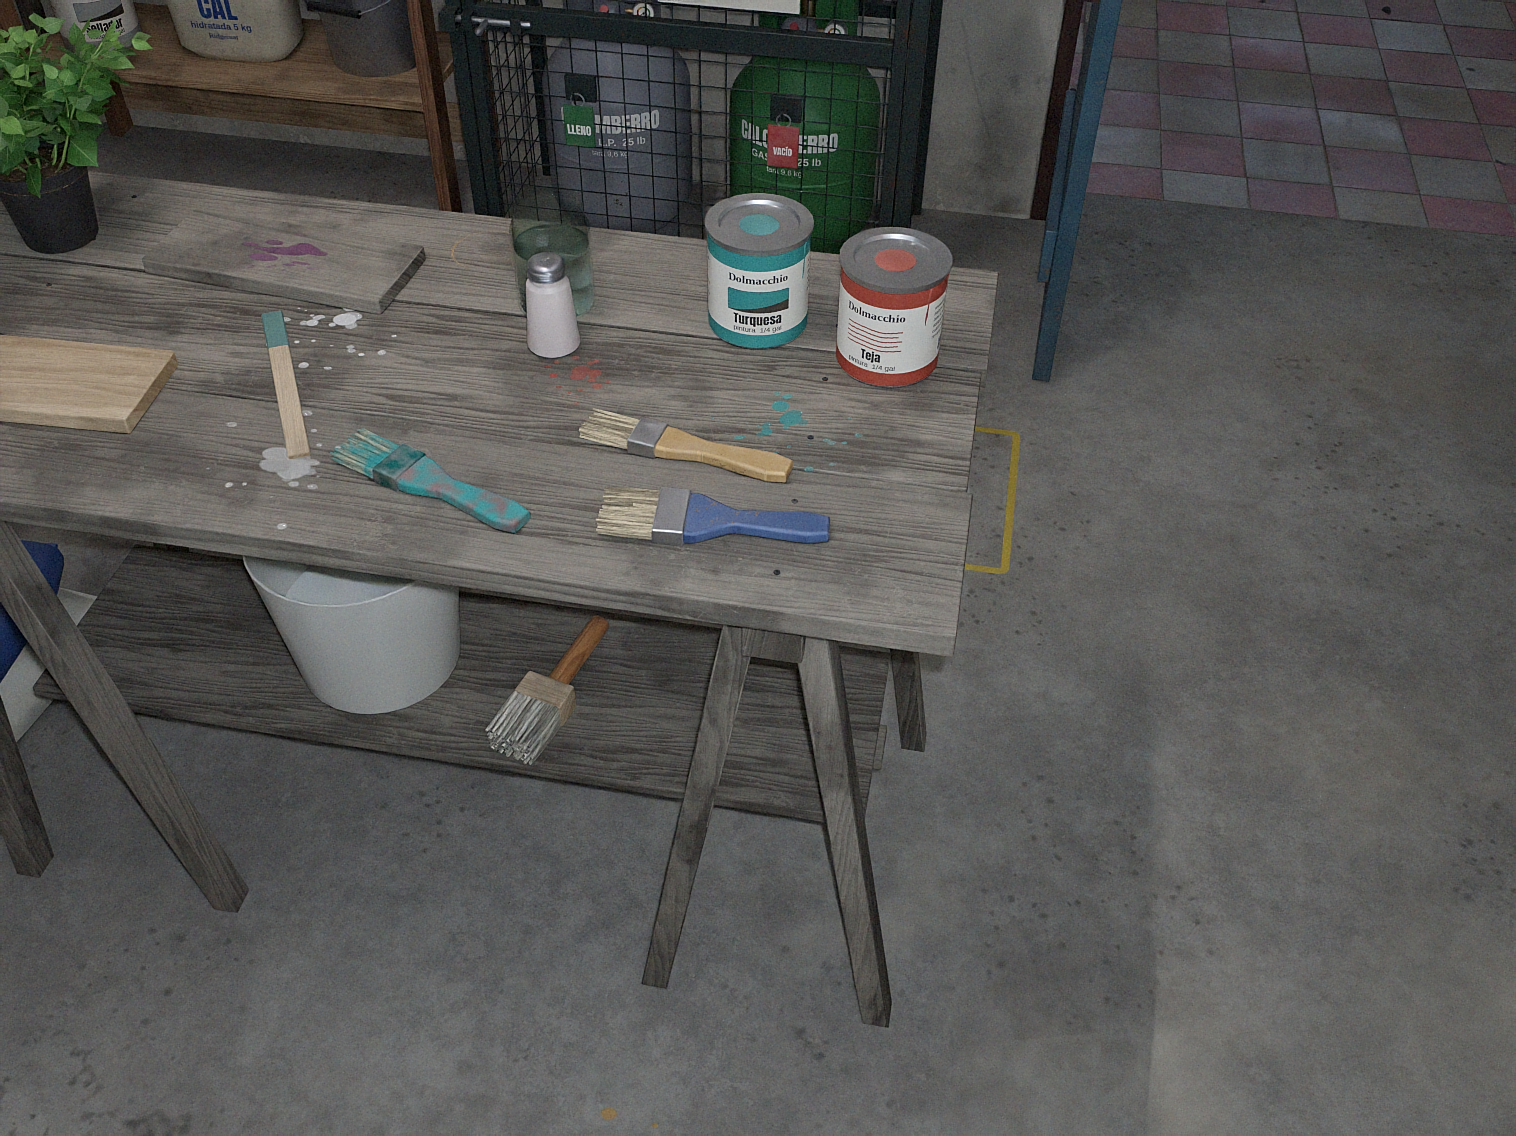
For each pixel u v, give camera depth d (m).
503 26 2.679
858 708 1.874
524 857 2.047
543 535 1.359
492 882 2.016
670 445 1.431
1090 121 2.456
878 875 2.032
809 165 2.892
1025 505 2.596
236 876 1.972
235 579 2.030
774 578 1.321
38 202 1.639
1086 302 3.062
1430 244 3.243
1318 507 2.601
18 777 1.879
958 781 2.151
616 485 1.411
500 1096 1.794
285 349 1.556
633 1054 1.836
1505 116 3.688
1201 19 4.087
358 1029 1.856
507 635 1.959
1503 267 3.178
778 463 1.416
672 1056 1.834
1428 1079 1.824
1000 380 2.862
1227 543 2.530
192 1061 1.822
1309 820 2.108
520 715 1.803
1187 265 3.170
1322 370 2.898
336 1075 1.811
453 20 2.668
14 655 2.105
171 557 2.061
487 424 1.477
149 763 1.784
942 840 2.075
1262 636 2.371
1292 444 2.729
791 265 1.511
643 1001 1.889
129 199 1.786
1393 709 2.262
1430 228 3.296
